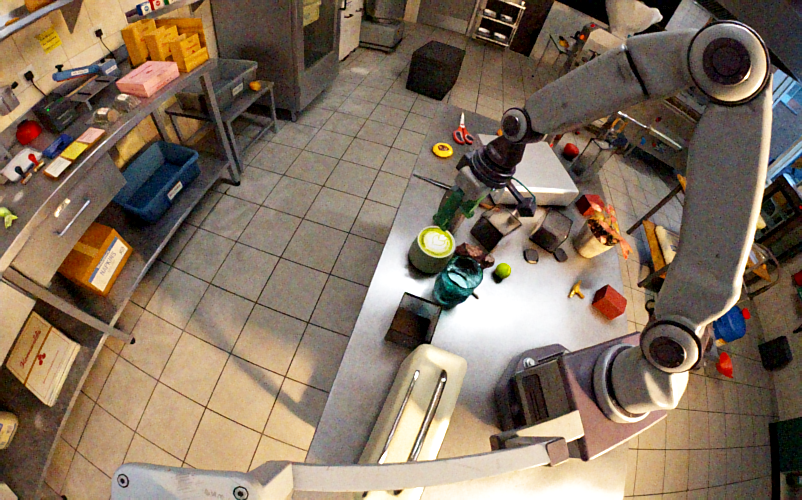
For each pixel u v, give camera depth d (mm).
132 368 1126
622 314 675
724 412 1356
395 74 2999
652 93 188
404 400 366
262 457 1056
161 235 1301
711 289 193
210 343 1293
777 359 1480
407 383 389
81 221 763
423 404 371
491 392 534
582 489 427
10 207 544
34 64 643
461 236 732
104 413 964
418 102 2707
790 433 1008
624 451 474
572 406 335
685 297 221
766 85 104
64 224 691
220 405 1144
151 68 923
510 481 437
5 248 476
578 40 2409
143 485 62
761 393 1456
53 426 693
